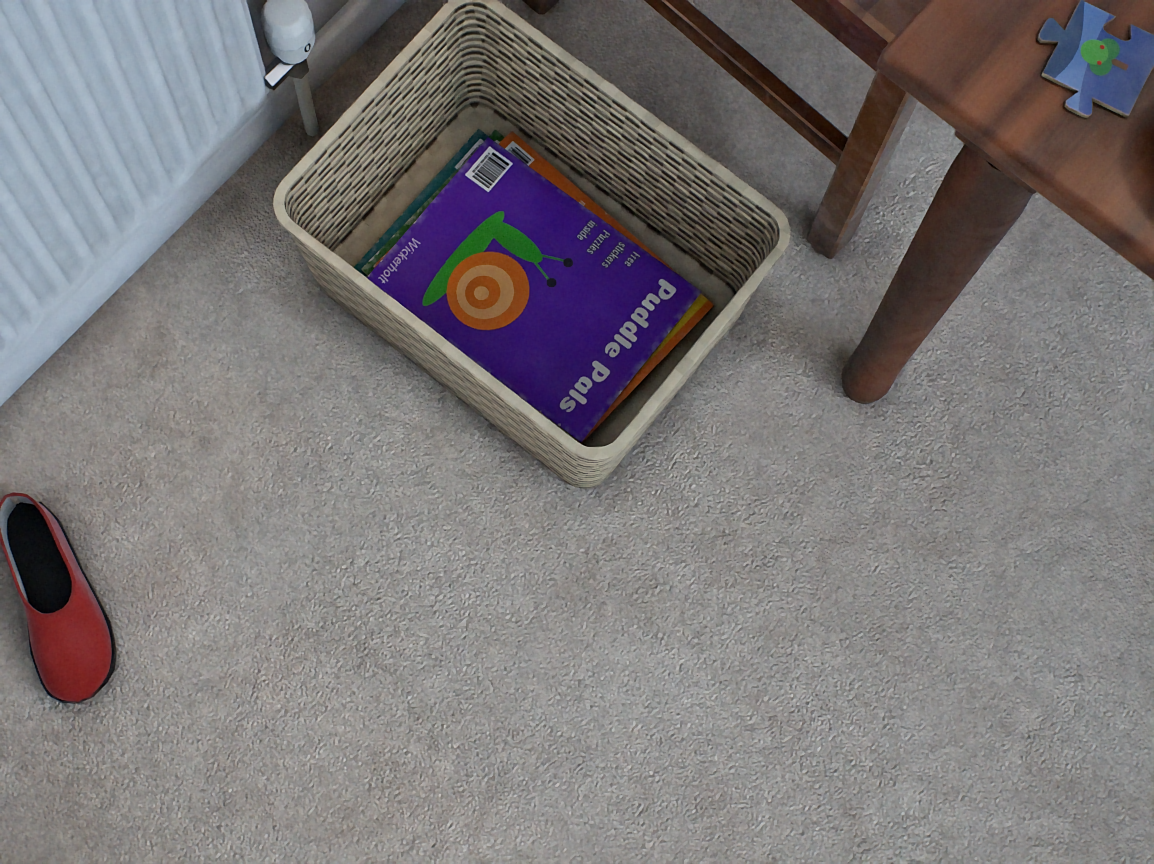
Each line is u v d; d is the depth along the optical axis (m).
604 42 1.978
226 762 1.751
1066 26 1.155
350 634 1.789
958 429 1.866
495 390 1.654
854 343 1.889
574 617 1.800
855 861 1.742
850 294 1.904
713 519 1.832
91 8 1.406
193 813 1.736
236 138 1.868
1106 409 1.877
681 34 1.983
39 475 1.824
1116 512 1.846
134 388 1.853
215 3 1.579
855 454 1.855
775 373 1.877
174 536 1.811
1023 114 1.139
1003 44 1.153
